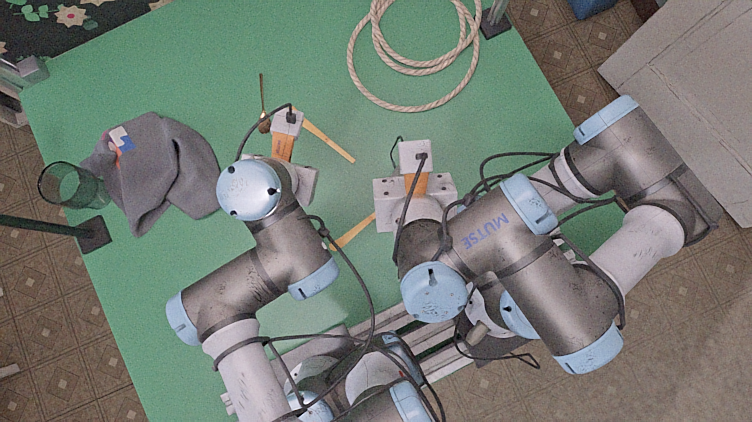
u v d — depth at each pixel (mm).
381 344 646
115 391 1619
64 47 951
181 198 890
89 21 921
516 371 1602
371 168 914
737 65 1260
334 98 937
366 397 450
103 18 931
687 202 478
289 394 631
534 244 403
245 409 433
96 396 1617
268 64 951
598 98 1739
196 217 895
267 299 489
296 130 583
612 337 393
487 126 922
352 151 920
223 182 451
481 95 932
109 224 909
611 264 432
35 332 1654
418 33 954
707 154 1559
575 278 404
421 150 504
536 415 1579
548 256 402
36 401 1618
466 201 452
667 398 1577
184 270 892
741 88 1295
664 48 1421
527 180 407
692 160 1636
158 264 895
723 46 1257
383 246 892
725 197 1619
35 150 1755
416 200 522
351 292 880
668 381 1586
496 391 1593
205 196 892
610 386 1587
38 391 1623
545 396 1587
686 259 1645
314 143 924
